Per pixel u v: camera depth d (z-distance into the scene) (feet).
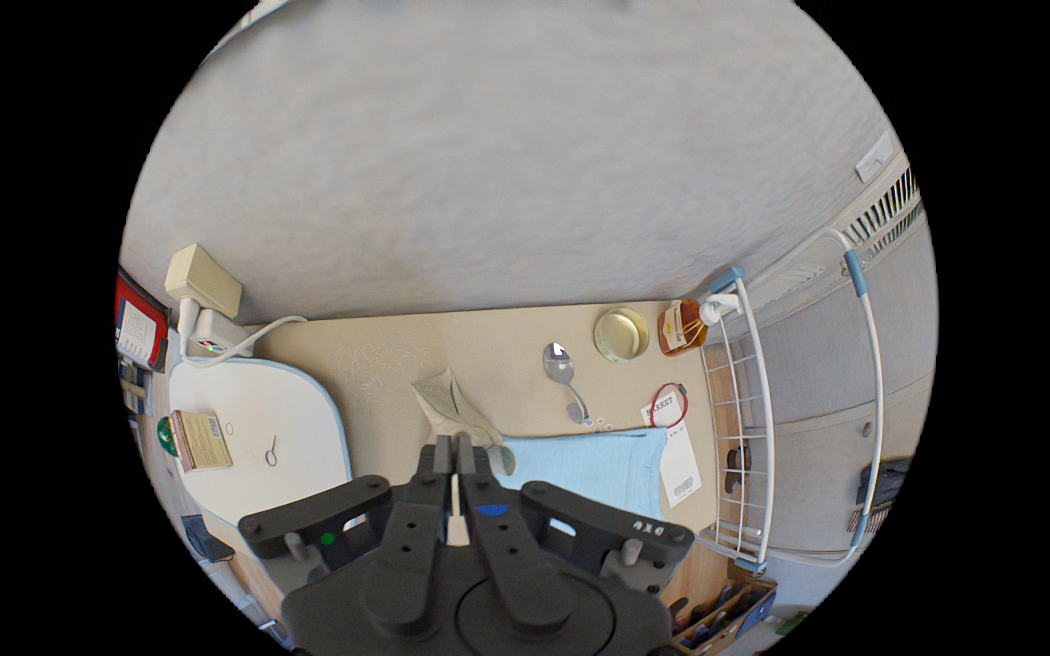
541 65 0.401
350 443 1.101
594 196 0.811
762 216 0.915
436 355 1.333
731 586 3.035
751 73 0.325
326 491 0.202
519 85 0.444
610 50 0.362
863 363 1.869
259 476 0.765
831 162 0.495
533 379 1.385
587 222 0.937
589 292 1.536
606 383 1.447
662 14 0.255
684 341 1.369
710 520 1.257
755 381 4.275
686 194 0.809
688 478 1.338
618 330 1.548
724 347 4.928
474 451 0.393
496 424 1.281
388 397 1.220
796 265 1.582
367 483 0.234
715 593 2.973
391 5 0.209
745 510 3.809
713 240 1.109
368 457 1.101
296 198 0.568
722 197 0.815
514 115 0.518
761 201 0.816
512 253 1.072
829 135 0.383
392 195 0.681
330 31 0.206
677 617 2.725
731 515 3.741
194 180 0.286
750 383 4.400
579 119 0.540
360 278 1.049
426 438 1.195
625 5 0.253
